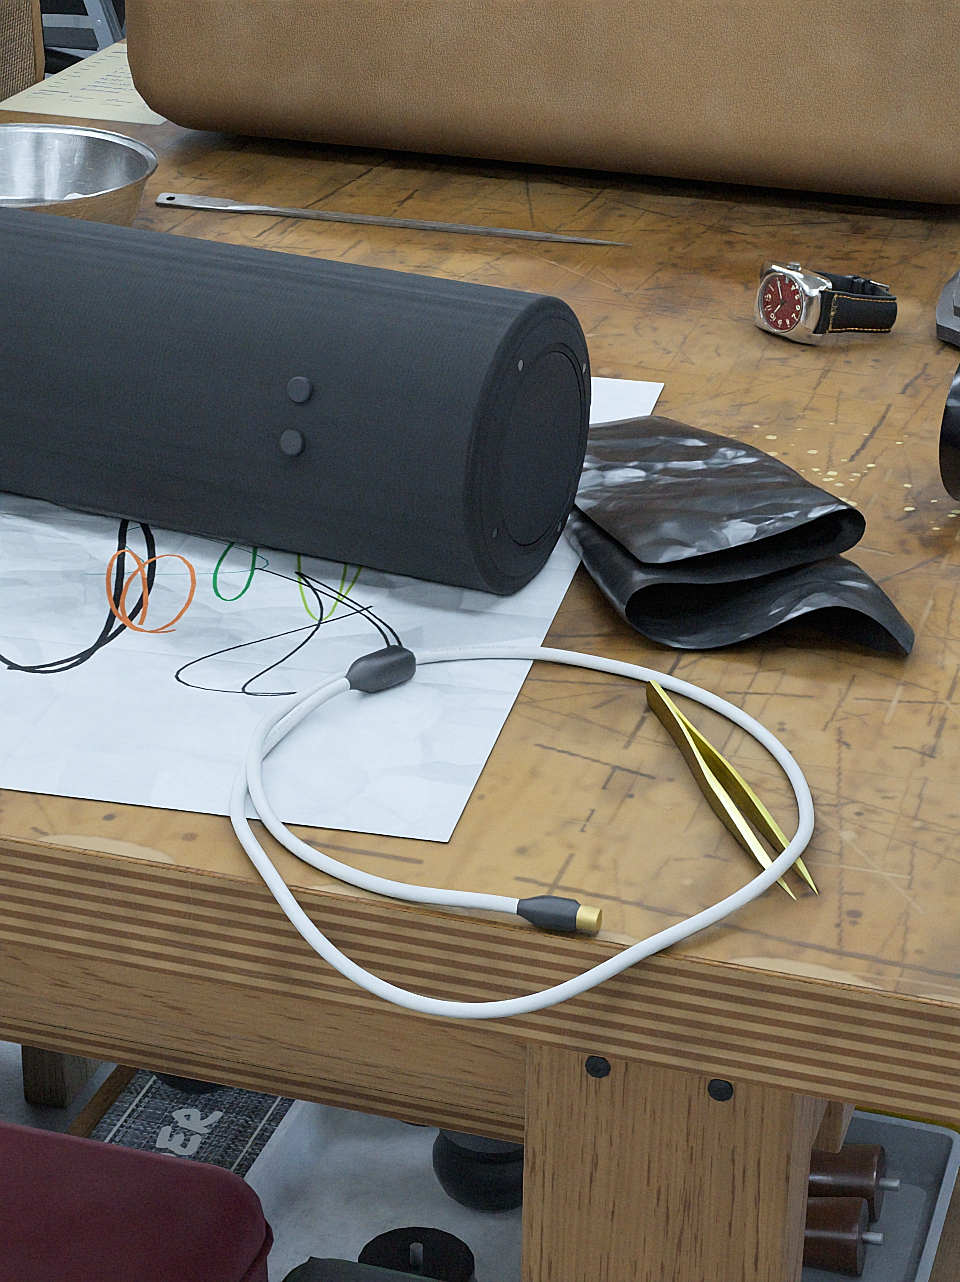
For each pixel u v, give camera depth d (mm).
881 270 1365
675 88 1430
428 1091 999
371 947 813
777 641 973
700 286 1338
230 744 894
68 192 1439
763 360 1241
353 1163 1769
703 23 1412
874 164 1417
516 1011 782
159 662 948
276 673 942
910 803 866
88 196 1323
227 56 1500
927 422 1173
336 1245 1693
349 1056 956
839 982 771
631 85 1437
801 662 957
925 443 1150
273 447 971
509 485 967
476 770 880
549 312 974
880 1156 1718
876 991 767
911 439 1154
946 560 1040
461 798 863
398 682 932
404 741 897
